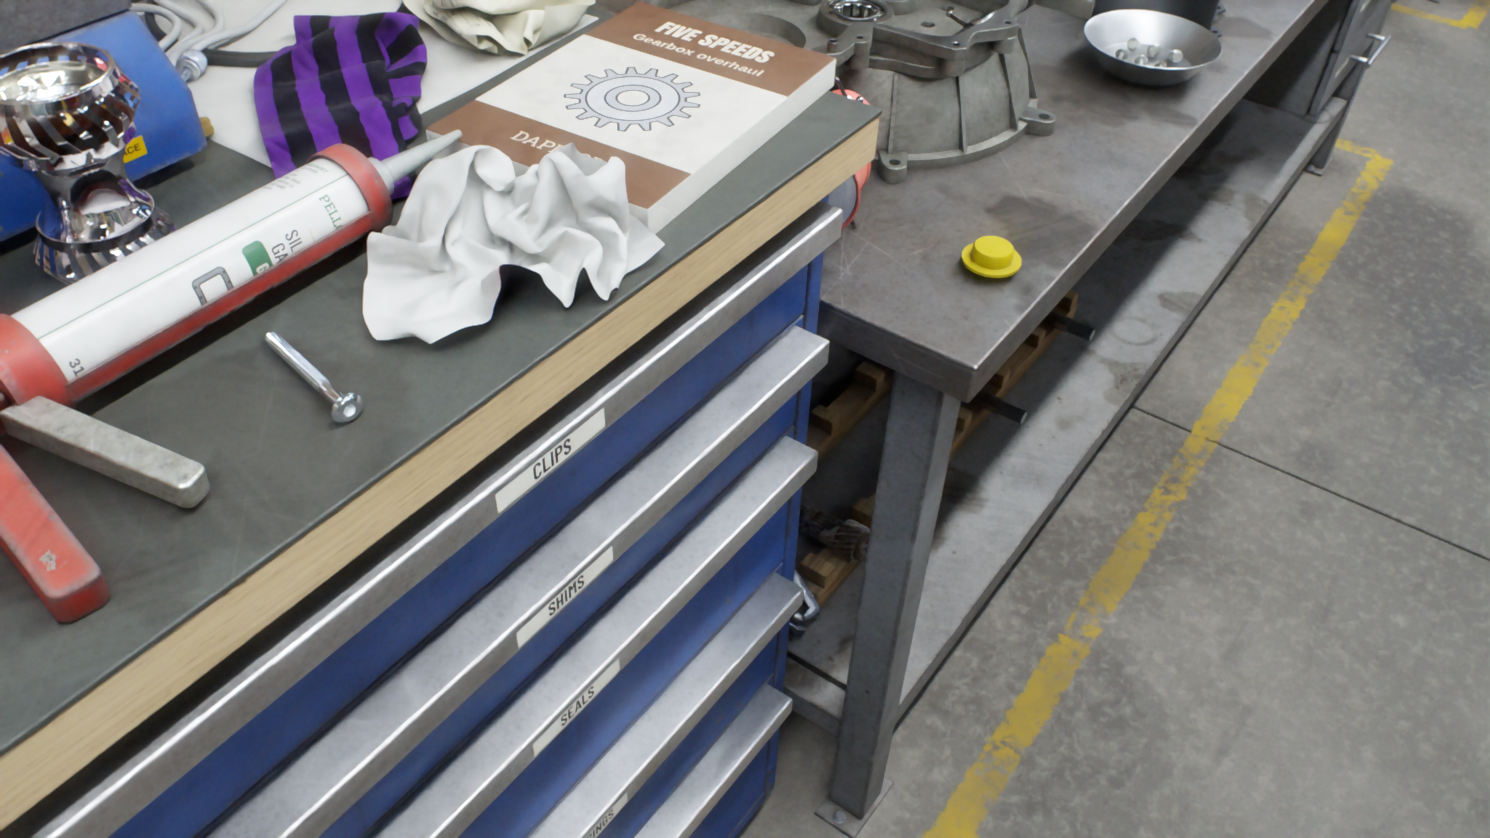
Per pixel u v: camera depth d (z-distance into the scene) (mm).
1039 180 1173
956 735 1633
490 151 681
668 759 1139
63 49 622
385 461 570
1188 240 2237
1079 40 1414
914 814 1543
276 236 634
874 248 1075
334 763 657
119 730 496
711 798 1186
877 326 993
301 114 792
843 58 1092
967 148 1189
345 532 562
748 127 777
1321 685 1716
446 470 606
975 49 1148
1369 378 2239
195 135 744
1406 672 1738
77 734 478
